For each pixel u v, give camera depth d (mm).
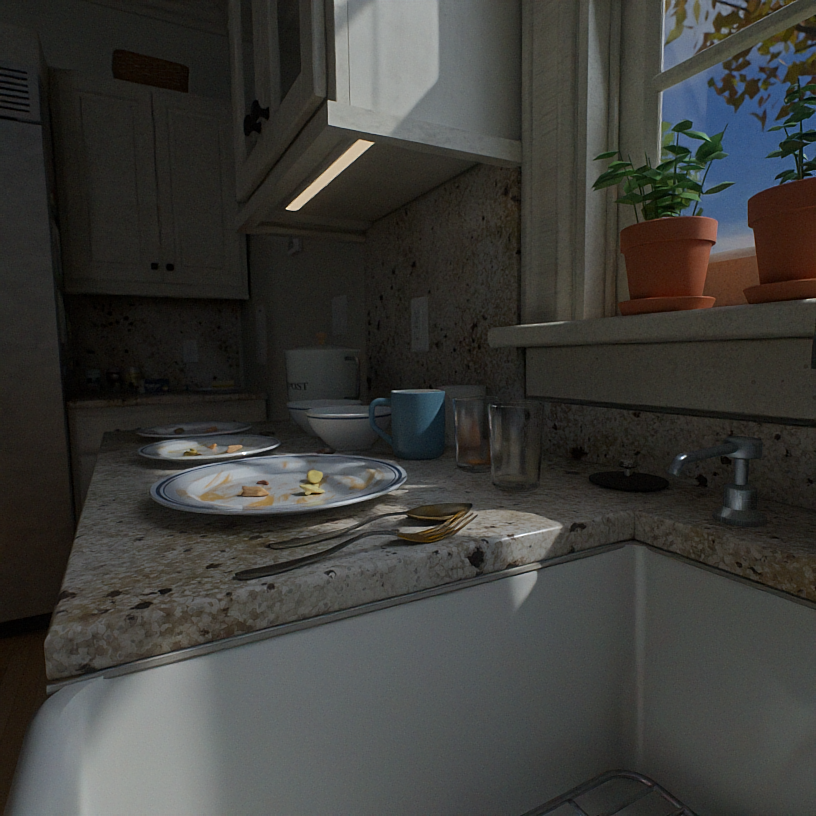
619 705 519
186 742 333
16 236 1930
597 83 754
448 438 889
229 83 2866
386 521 495
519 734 461
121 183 2368
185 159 2479
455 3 784
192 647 339
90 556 418
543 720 473
